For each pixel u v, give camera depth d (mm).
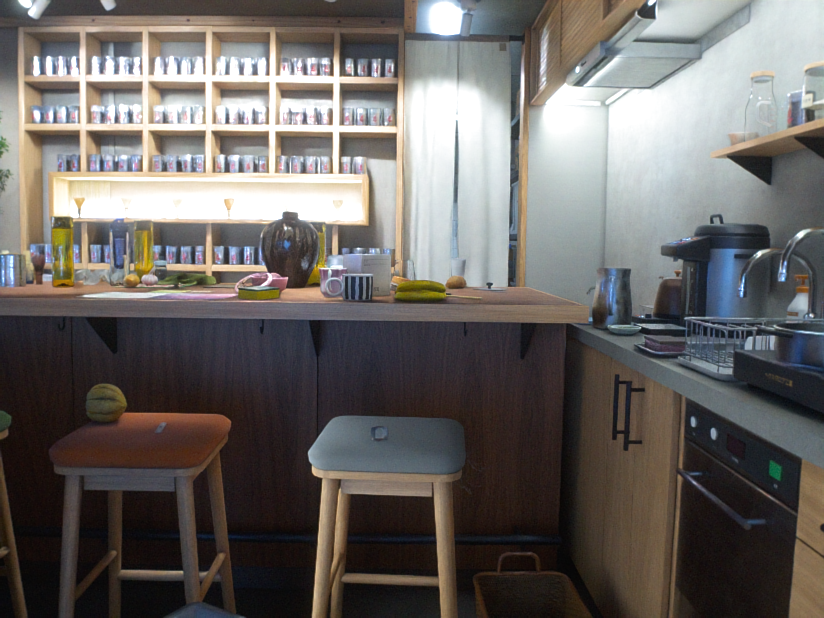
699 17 2484
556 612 1860
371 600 2182
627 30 2459
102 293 2118
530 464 2210
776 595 1084
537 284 4055
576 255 4044
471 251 4072
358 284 1977
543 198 4015
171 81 3841
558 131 3986
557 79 3349
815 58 1947
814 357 1068
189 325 2160
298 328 2165
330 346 2171
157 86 3964
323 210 4051
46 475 2193
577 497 2273
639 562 1672
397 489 1515
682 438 1483
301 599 2180
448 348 2176
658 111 3192
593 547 2073
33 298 1908
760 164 2184
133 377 2171
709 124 2651
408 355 2177
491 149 4025
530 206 4018
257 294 1961
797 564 999
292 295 2175
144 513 2206
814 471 965
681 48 2713
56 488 2196
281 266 2493
